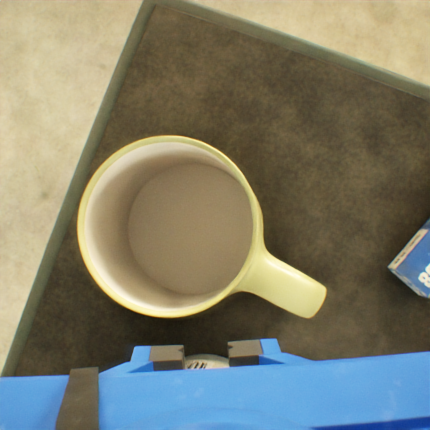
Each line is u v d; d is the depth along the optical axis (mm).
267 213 501
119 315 508
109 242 445
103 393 152
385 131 496
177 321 505
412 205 493
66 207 518
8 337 1335
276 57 504
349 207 497
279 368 161
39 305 514
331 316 495
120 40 1333
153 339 506
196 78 509
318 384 150
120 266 449
